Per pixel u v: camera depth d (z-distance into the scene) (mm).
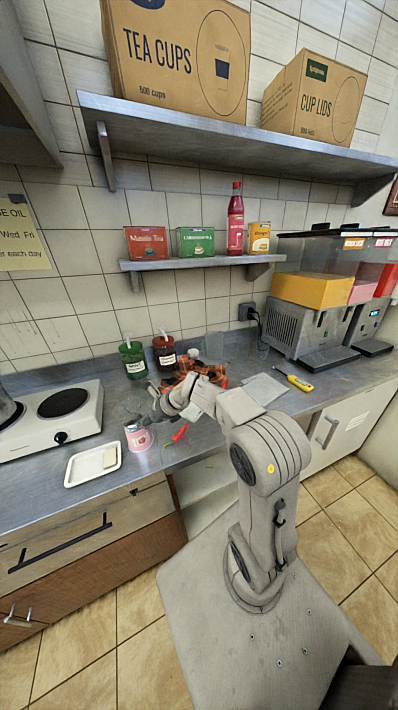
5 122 519
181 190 762
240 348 1172
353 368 959
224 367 981
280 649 322
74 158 615
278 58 691
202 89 507
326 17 690
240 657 316
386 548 1053
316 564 1006
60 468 553
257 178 847
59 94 548
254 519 248
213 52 484
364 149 976
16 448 562
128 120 486
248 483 201
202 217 831
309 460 203
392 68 851
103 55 546
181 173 737
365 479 1361
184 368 971
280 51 685
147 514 687
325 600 367
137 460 569
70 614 885
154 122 496
